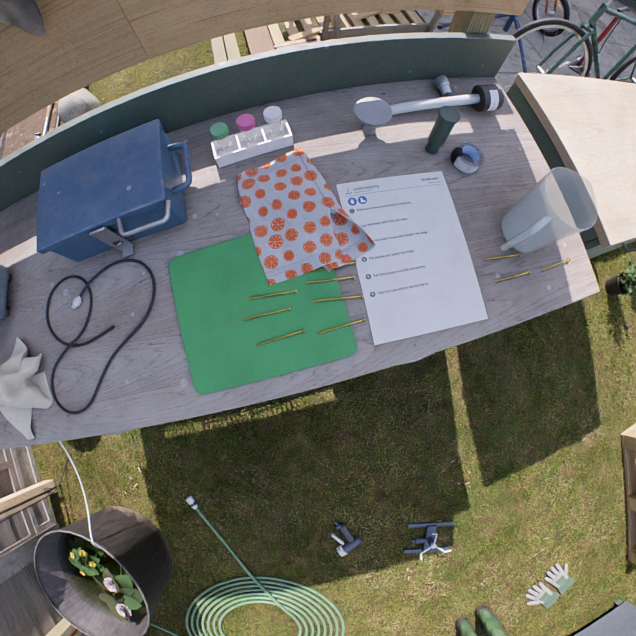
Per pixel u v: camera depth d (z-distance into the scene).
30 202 0.539
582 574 1.147
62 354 0.480
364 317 0.504
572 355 1.354
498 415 1.319
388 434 1.308
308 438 1.303
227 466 1.277
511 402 1.328
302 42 1.618
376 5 0.392
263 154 0.550
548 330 1.384
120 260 0.511
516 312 0.507
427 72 0.566
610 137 0.583
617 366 1.349
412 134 0.561
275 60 0.466
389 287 0.511
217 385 0.480
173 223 0.513
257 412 1.319
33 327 0.494
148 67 1.644
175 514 1.229
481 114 0.576
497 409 1.323
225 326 0.495
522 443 1.295
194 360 0.486
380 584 1.181
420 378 1.347
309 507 1.251
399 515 1.244
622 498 1.224
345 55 0.489
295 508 1.249
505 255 0.523
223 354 0.488
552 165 0.639
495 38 0.477
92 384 0.480
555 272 0.520
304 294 0.504
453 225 0.530
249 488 1.260
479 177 0.548
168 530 1.211
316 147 0.553
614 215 0.544
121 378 0.483
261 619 1.137
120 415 0.473
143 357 0.490
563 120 0.584
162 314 0.502
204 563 1.190
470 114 0.574
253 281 0.507
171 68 1.639
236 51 1.513
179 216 0.498
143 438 1.289
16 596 0.755
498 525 1.227
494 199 0.541
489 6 0.401
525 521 1.226
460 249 0.522
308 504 1.253
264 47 1.555
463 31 0.483
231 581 1.162
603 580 1.131
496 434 1.304
